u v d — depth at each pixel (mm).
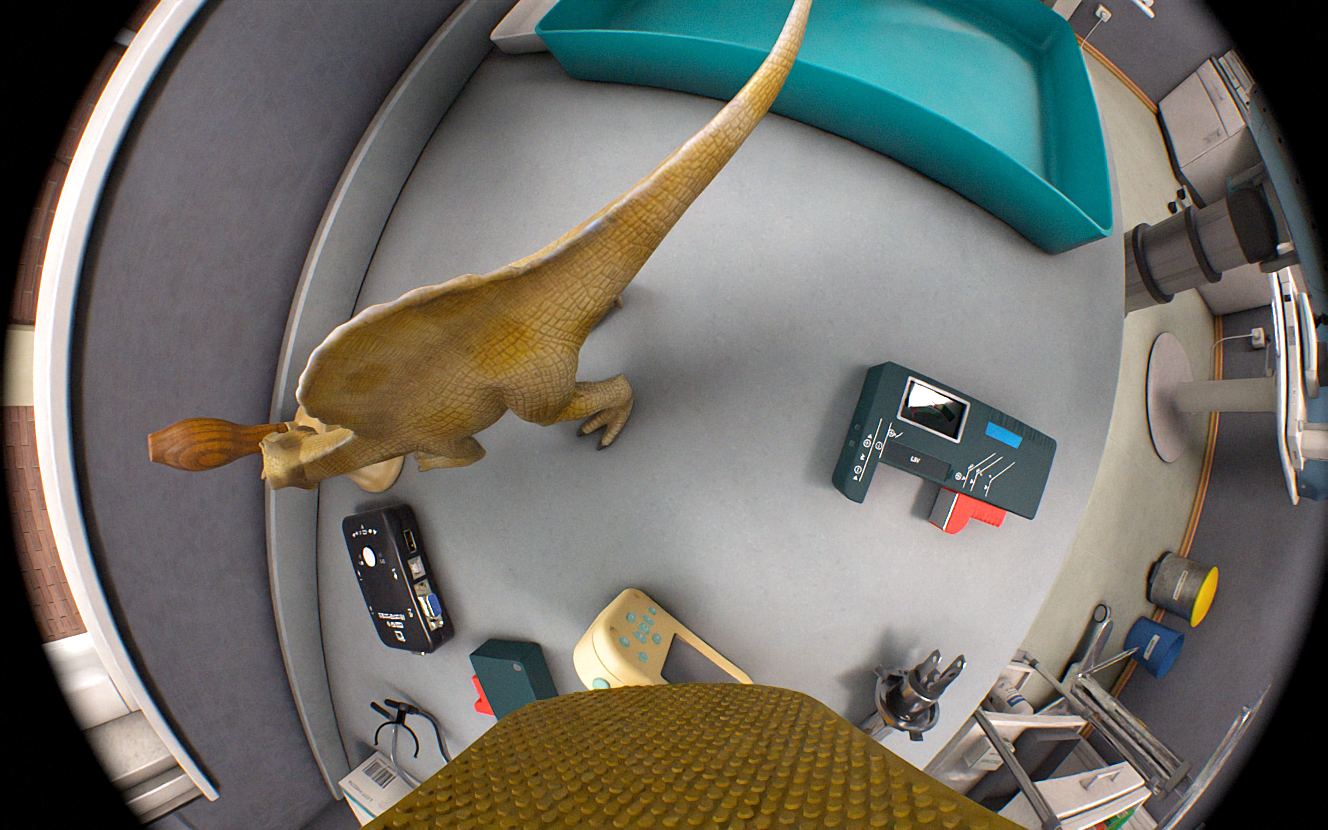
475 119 202
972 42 136
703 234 175
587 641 139
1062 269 139
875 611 161
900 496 160
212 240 98
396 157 190
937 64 144
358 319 57
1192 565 463
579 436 183
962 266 152
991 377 151
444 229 203
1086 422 137
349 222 182
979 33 133
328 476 106
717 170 86
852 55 155
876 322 162
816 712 81
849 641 163
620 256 92
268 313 160
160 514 88
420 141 201
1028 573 144
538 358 101
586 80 187
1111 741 249
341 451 103
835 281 165
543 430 190
